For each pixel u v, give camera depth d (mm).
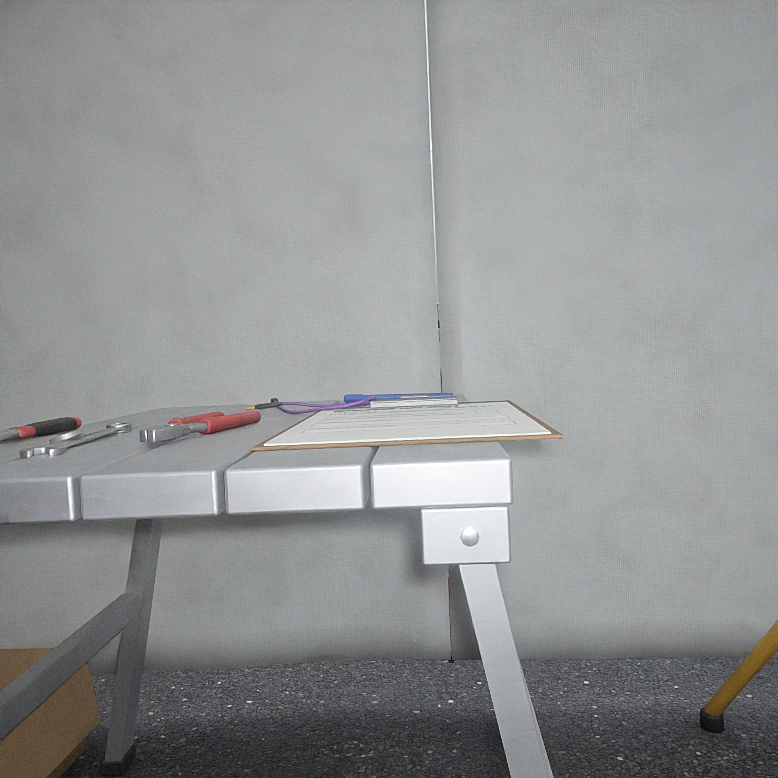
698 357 1067
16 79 1099
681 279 1060
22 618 1133
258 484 434
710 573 1086
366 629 1131
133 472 441
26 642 1131
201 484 436
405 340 1083
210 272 1099
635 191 1057
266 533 1118
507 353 1078
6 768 855
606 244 1064
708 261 1056
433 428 560
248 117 1082
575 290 1070
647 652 1095
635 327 1069
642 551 1092
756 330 1058
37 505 443
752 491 1075
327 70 1071
